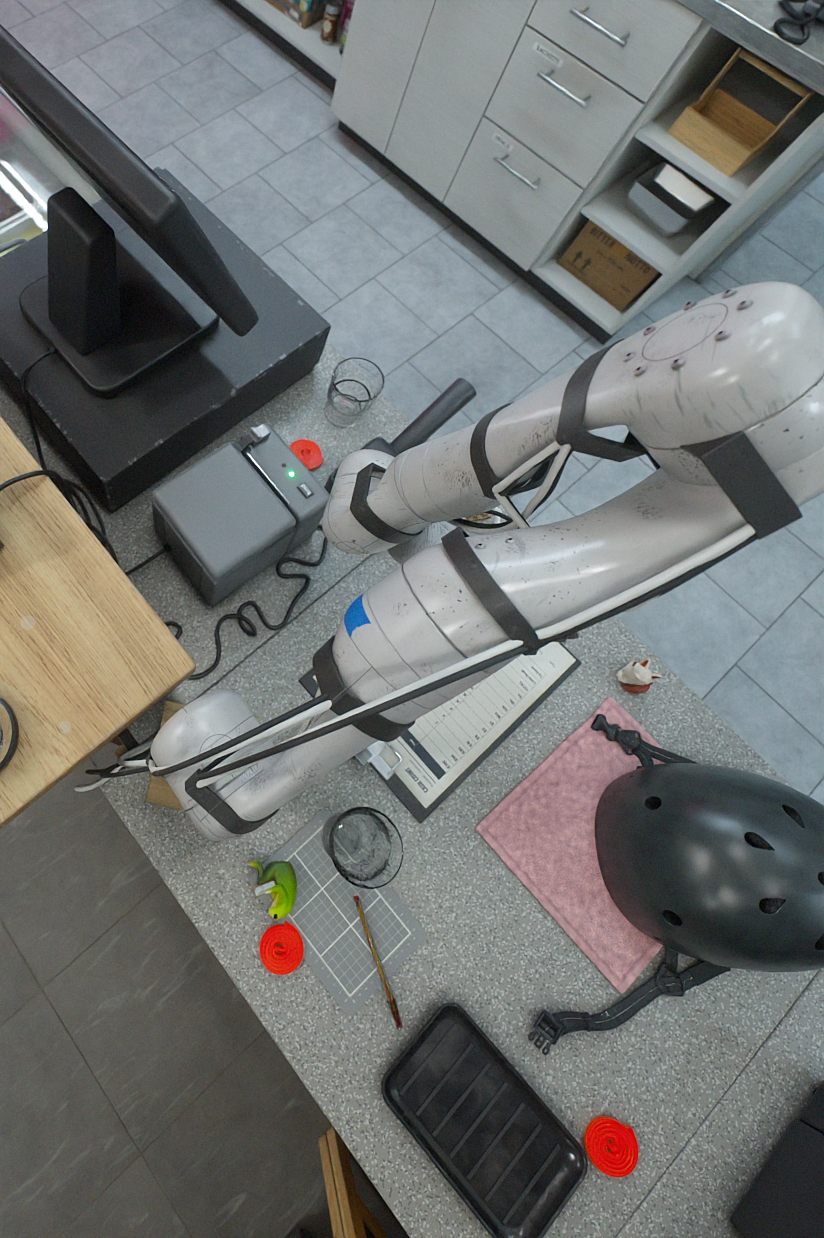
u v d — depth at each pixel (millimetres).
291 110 2520
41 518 662
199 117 2504
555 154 1815
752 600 1823
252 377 866
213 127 2485
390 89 2114
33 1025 1461
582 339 2139
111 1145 1386
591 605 359
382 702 367
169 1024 1463
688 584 1839
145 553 893
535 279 2186
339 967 717
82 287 750
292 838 763
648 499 370
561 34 1629
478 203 2103
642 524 357
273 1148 1385
